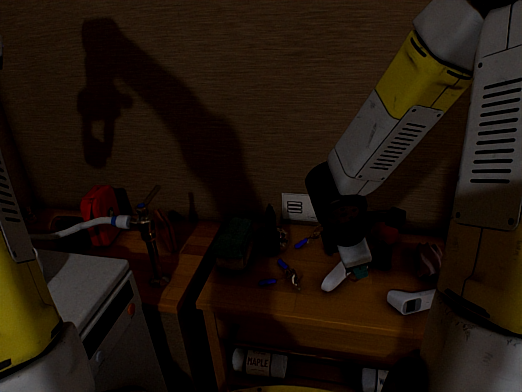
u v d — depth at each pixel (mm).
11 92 1074
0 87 1074
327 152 941
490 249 252
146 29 891
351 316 767
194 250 1019
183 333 920
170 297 875
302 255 940
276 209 1063
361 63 819
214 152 1016
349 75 837
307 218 1052
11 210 282
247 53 865
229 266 890
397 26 766
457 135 847
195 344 1002
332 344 805
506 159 250
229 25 843
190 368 977
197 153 1031
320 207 515
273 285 857
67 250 1058
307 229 1033
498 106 262
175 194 1121
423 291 763
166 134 1024
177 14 857
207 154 1025
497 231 249
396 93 399
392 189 950
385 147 434
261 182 1029
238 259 888
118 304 704
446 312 268
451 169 889
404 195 951
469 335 241
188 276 932
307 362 1011
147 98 982
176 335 915
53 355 254
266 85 892
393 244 954
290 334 820
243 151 994
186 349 944
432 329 292
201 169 1054
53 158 1162
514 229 237
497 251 246
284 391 556
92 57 960
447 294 275
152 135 1036
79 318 610
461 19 313
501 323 233
